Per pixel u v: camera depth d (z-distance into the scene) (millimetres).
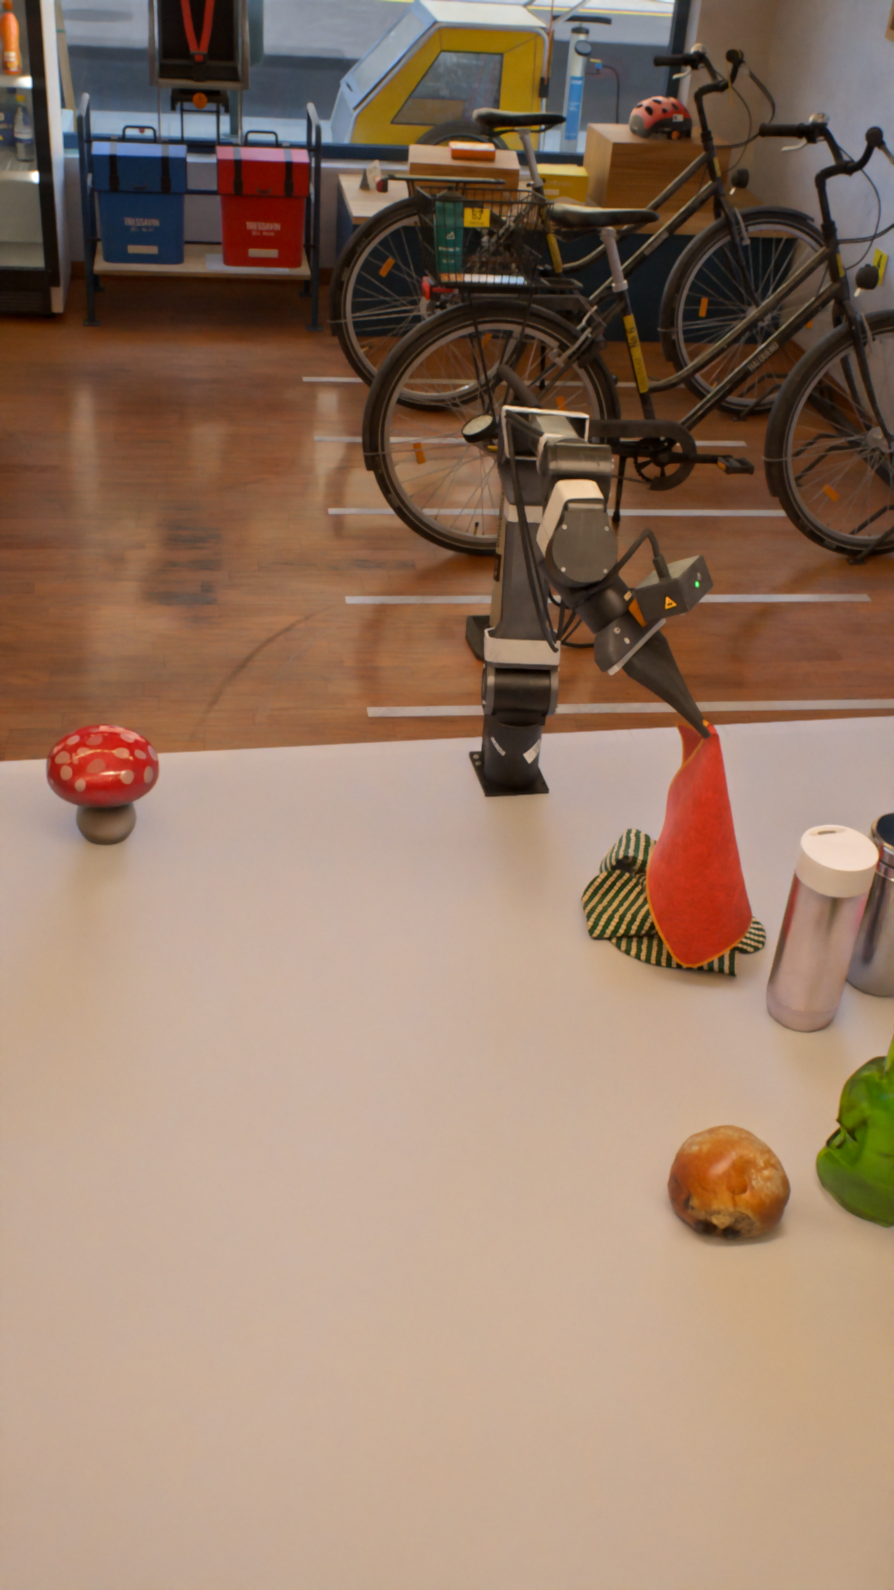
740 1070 1469
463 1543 1062
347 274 4875
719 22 5894
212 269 5683
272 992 1518
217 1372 1161
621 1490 1103
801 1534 1084
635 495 4632
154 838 1717
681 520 4499
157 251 5380
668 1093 1437
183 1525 1060
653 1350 1202
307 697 3523
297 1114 1385
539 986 1551
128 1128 1358
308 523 4312
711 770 1454
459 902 1657
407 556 4177
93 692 3480
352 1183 1322
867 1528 1091
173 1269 1236
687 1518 1088
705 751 1459
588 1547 1066
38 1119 1360
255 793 1803
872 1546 1080
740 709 3604
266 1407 1139
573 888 1691
